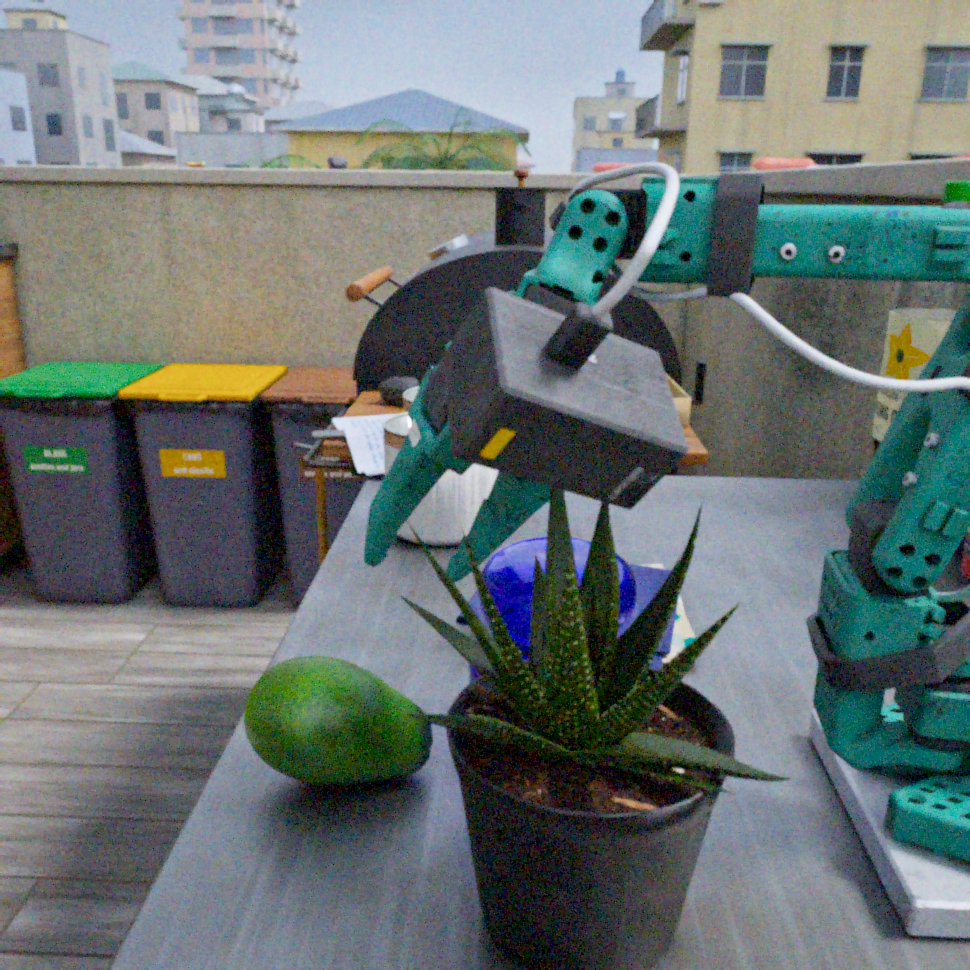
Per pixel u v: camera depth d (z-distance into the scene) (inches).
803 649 22.42
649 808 11.56
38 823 63.61
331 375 95.21
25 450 90.86
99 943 53.70
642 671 12.48
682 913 14.22
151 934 13.68
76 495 92.36
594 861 11.77
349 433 38.11
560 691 11.89
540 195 49.15
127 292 100.84
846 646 14.47
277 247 98.75
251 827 15.97
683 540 29.22
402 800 16.73
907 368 30.23
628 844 11.65
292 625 23.26
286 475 90.79
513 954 13.41
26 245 99.68
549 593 12.66
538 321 11.07
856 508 15.16
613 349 11.55
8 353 99.64
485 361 10.50
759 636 23.04
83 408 88.61
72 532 93.80
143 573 100.49
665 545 28.80
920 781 15.29
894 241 12.36
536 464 10.88
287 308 100.72
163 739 73.38
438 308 46.49
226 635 90.27
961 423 12.98
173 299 100.89
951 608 15.57
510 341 10.49
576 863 11.83
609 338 11.67
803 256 12.73
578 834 11.53
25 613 94.25
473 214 96.94
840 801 16.87
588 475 11.12
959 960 13.42
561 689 11.86
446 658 21.75
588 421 10.41
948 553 13.50
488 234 63.65
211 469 90.81
